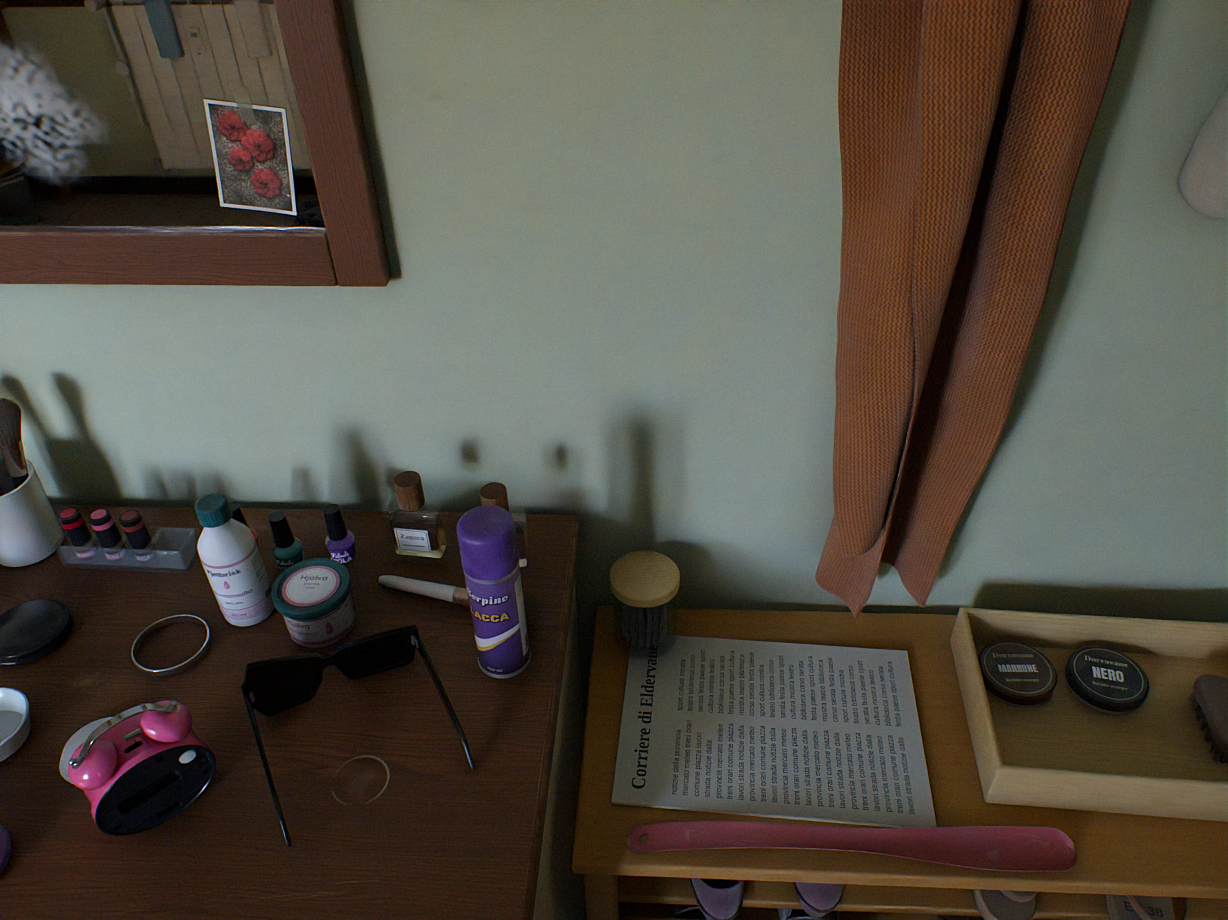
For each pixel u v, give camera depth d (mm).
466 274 862
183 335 919
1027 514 1005
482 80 755
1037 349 881
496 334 900
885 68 659
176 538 996
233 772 774
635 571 1001
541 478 1008
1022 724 955
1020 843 858
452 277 865
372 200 804
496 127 777
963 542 1034
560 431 968
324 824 737
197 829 735
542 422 962
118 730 701
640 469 993
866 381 769
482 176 804
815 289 854
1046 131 652
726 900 958
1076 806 883
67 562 971
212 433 992
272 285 855
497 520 760
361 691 836
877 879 844
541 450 984
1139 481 970
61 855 721
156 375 950
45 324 919
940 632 1058
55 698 836
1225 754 909
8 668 864
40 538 961
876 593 1090
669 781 913
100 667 863
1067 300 848
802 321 875
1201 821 876
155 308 901
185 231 829
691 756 934
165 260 844
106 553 958
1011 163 679
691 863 853
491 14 724
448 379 935
